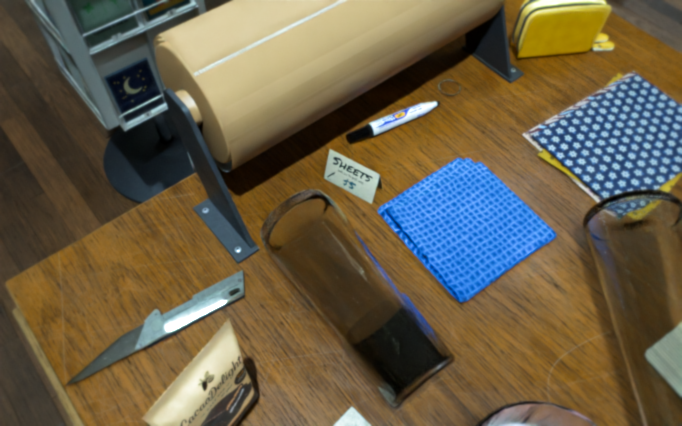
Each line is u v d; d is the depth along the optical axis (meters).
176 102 0.498
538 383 0.518
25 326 0.571
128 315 0.547
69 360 0.522
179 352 0.528
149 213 0.613
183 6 1.303
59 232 1.664
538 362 0.529
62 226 1.676
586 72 0.751
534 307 0.560
